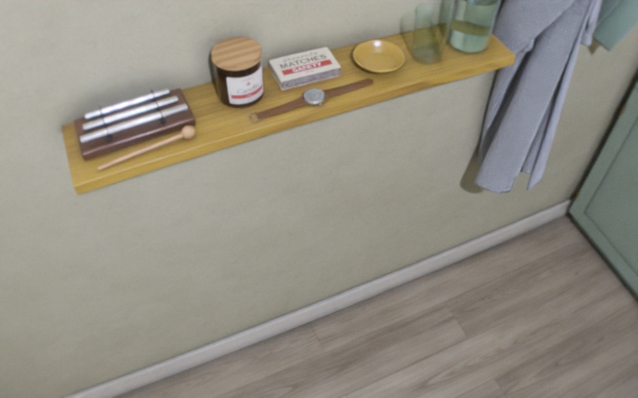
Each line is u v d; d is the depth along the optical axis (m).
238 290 1.561
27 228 1.056
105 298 1.328
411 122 1.342
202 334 1.657
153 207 1.174
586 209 2.007
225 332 1.708
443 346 1.830
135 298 1.381
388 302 1.927
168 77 0.954
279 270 1.577
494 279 1.994
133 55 0.892
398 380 1.754
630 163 1.737
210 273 1.442
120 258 1.246
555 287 1.978
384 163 1.418
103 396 1.654
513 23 1.115
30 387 1.471
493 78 1.352
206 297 1.518
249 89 0.931
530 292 1.963
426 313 1.904
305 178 1.326
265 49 1.002
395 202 1.577
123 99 0.946
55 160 0.972
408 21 1.098
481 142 1.510
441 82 1.042
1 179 0.945
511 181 1.438
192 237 1.304
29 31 0.778
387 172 1.453
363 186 1.452
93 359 1.503
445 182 1.616
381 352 1.812
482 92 1.375
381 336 1.847
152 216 1.193
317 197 1.401
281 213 1.386
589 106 1.661
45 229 1.080
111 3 0.808
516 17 1.103
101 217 1.127
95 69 0.878
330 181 1.376
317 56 1.020
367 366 1.781
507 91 1.358
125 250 1.234
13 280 1.141
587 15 1.054
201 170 1.157
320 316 1.876
